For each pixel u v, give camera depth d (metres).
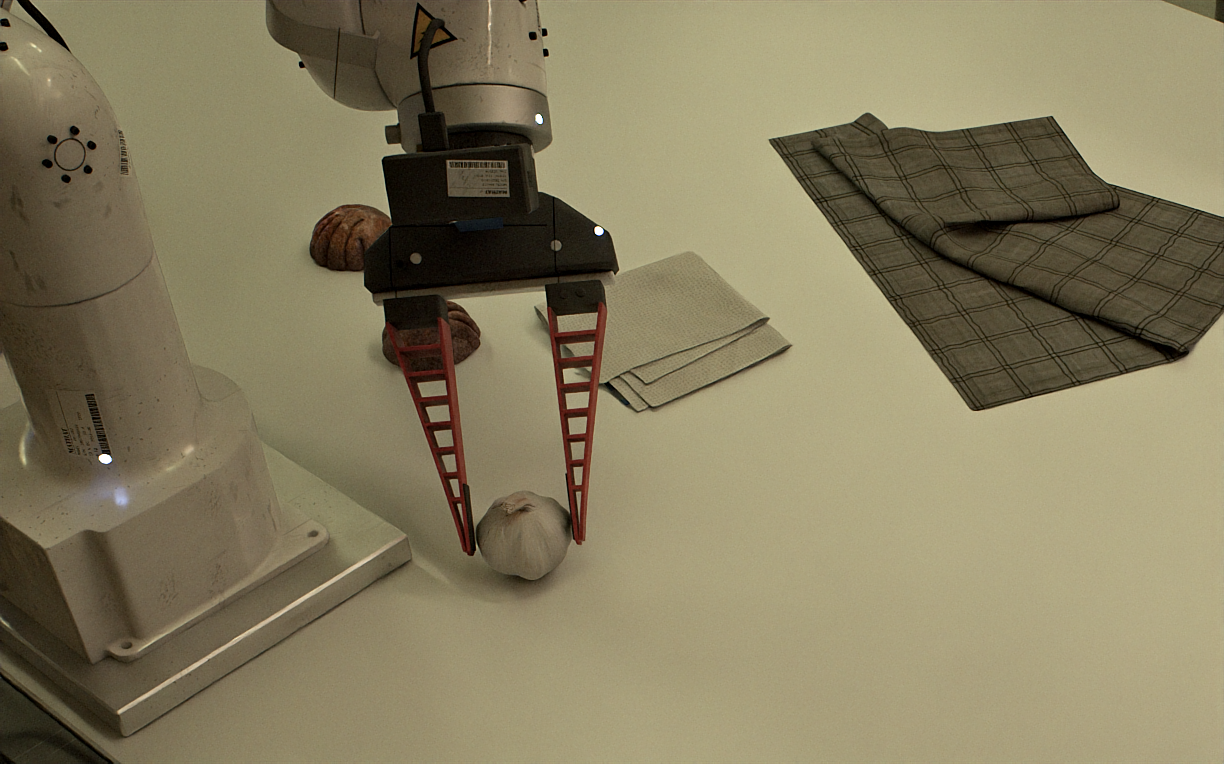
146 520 0.961
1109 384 1.201
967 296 1.263
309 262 1.281
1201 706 1.007
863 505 1.116
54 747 0.979
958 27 1.525
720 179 1.361
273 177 1.354
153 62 1.465
